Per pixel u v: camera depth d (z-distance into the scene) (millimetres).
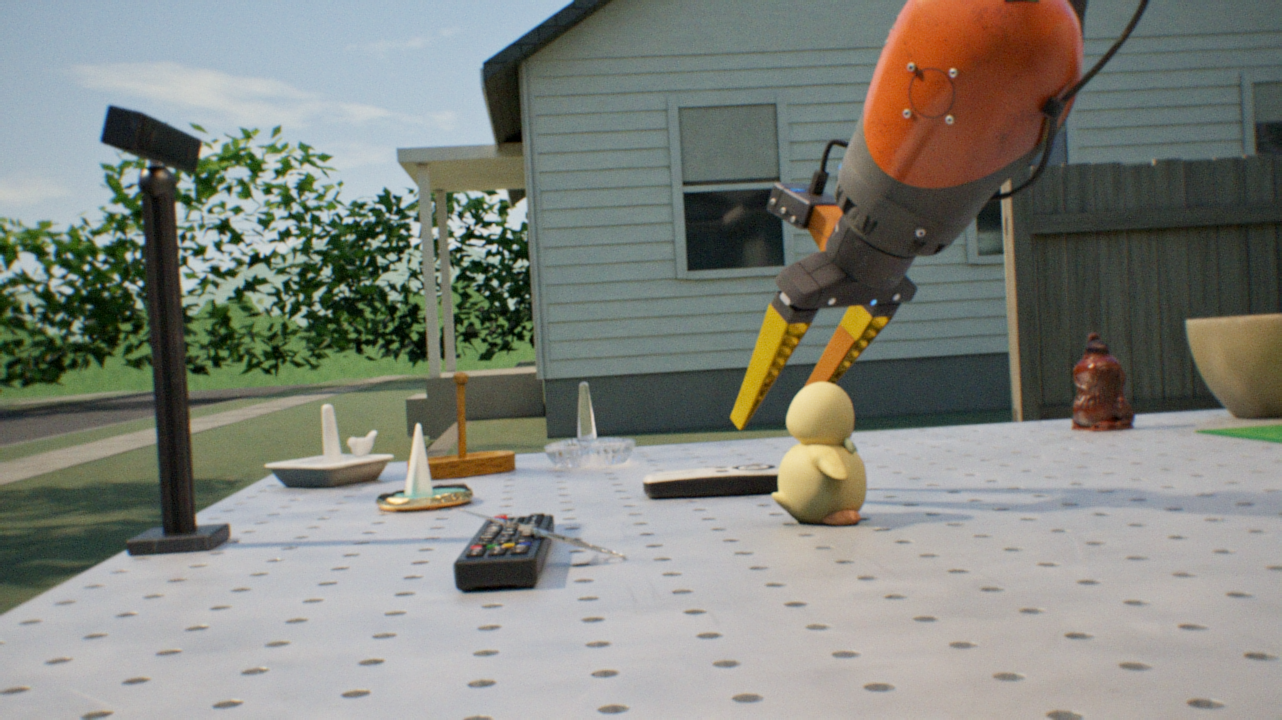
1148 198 5859
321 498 1192
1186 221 5834
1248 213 5856
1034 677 478
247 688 525
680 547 809
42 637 648
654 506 1007
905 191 841
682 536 852
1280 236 5916
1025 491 975
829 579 681
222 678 544
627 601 654
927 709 446
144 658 589
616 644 564
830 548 784
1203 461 1099
